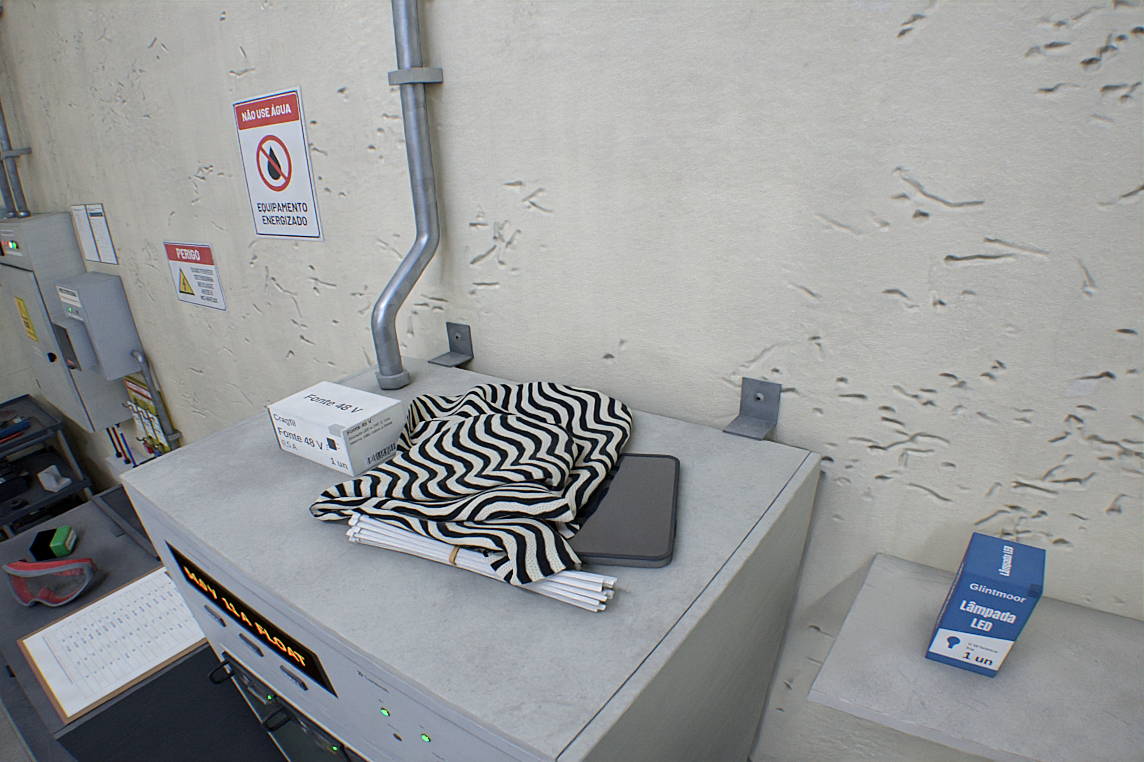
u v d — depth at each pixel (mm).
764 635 620
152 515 578
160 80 1030
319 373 1112
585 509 513
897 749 750
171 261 1285
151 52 1012
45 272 1583
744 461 589
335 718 532
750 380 646
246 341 1227
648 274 662
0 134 1540
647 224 636
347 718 504
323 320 1032
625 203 639
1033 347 479
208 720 799
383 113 762
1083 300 440
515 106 655
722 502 530
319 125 837
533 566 421
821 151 510
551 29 589
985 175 444
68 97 1314
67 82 1287
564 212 684
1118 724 403
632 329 704
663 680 380
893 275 523
